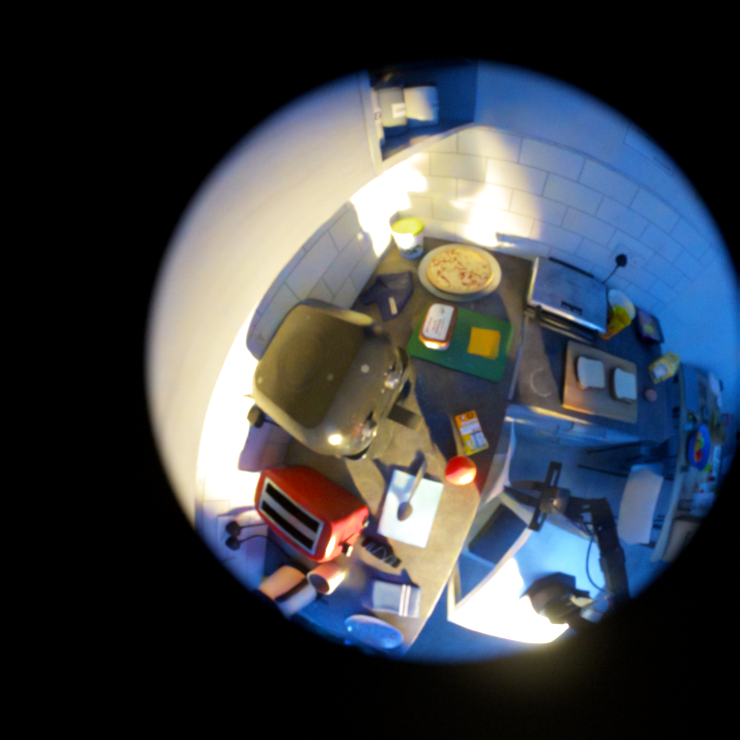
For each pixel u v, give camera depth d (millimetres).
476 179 579
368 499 505
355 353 330
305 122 72
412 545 455
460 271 774
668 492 1091
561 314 621
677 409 1153
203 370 86
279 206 106
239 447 349
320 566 365
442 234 863
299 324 354
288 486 345
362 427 345
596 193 450
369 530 468
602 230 559
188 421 72
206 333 85
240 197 70
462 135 432
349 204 516
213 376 96
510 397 613
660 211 355
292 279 440
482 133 411
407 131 281
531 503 356
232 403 333
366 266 751
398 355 423
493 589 403
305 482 402
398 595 374
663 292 610
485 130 398
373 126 137
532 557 443
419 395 619
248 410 379
